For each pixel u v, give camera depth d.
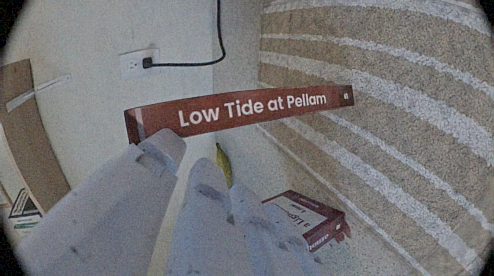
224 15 0.365
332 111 0.179
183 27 0.418
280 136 0.273
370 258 0.156
